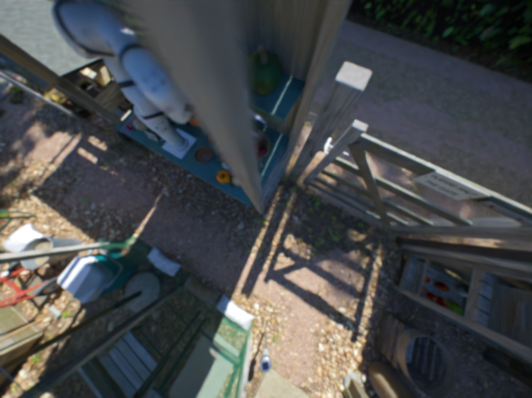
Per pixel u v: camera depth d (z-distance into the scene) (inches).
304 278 59.68
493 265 37.22
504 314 33.74
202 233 64.51
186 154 37.73
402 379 47.56
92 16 13.24
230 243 63.39
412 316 55.92
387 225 58.19
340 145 33.76
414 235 63.83
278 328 55.28
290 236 64.03
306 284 59.12
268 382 51.10
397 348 46.26
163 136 32.22
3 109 82.46
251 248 63.34
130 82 21.66
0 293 58.91
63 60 33.11
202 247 63.02
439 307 42.34
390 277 59.25
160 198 68.86
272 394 50.29
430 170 27.91
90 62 33.73
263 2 17.73
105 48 14.85
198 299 58.61
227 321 54.42
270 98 22.70
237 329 55.58
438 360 46.14
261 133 35.17
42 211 67.00
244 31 21.71
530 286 36.85
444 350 44.98
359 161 34.74
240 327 55.45
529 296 31.96
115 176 71.72
